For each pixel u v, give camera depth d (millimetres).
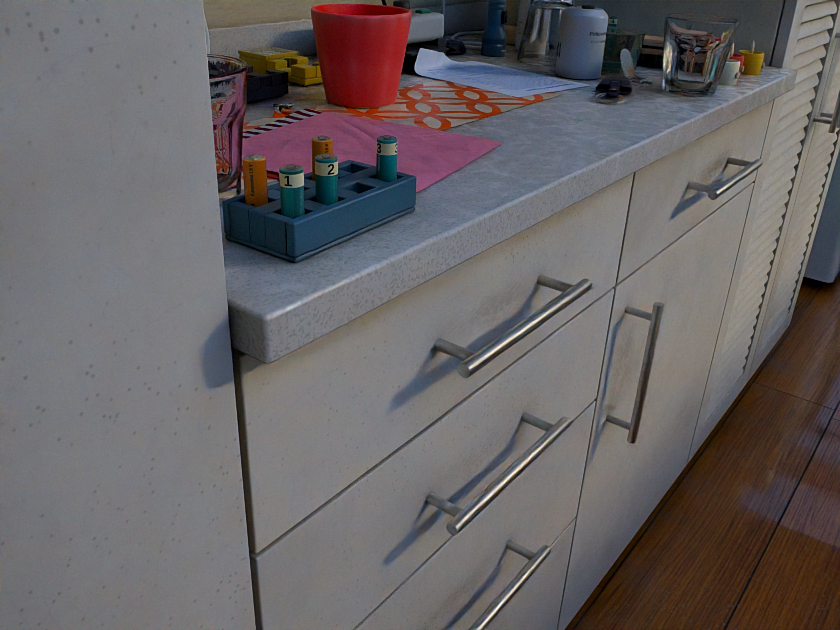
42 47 293
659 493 1431
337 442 535
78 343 346
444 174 628
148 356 380
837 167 2374
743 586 1385
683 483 1638
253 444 464
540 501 911
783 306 1961
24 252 313
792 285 2001
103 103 320
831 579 1407
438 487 682
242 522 478
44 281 324
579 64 1024
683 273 1105
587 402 937
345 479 557
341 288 445
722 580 1397
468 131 765
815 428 1836
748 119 1136
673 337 1168
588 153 709
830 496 1615
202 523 449
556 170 657
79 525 377
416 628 737
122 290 356
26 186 305
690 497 1598
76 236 329
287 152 659
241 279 442
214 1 987
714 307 1327
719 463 1703
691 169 988
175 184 362
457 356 589
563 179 638
